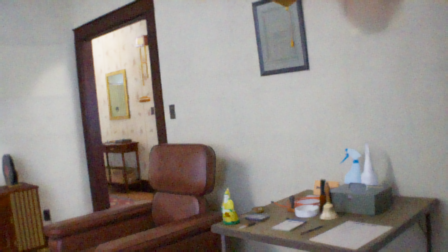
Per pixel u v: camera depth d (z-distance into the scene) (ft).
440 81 6.336
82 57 14.505
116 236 9.236
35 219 12.098
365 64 7.252
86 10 13.998
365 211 6.158
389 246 7.243
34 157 13.645
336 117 7.791
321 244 5.186
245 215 6.934
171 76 11.092
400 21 6.695
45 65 13.981
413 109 6.715
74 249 8.547
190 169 8.789
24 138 13.433
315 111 8.107
